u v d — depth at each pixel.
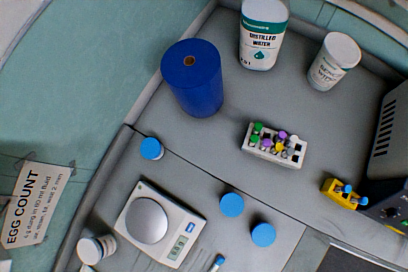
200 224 0.489
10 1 0.154
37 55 0.242
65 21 0.257
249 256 0.473
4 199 0.258
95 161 0.512
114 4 0.328
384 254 0.402
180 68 0.416
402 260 0.377
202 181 0.544
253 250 0.476
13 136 0.254
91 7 0.287
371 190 0.404
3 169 0.249
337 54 0.414
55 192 0.401
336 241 1.169
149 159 0.579
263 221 0.494
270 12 0.435
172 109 0.612
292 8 0.565
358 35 0.494
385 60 0.494
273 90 0.587
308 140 0.534
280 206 0.499
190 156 0.566
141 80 0.544
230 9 0.698
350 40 0.420
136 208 0.490
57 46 0.269
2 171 0.247
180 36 0.607
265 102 0.580
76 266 0.511
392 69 0.492
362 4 0.393
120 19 0.364
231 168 0.543
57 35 0.258
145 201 0.492
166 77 0.414
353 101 0.544
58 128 0.350
